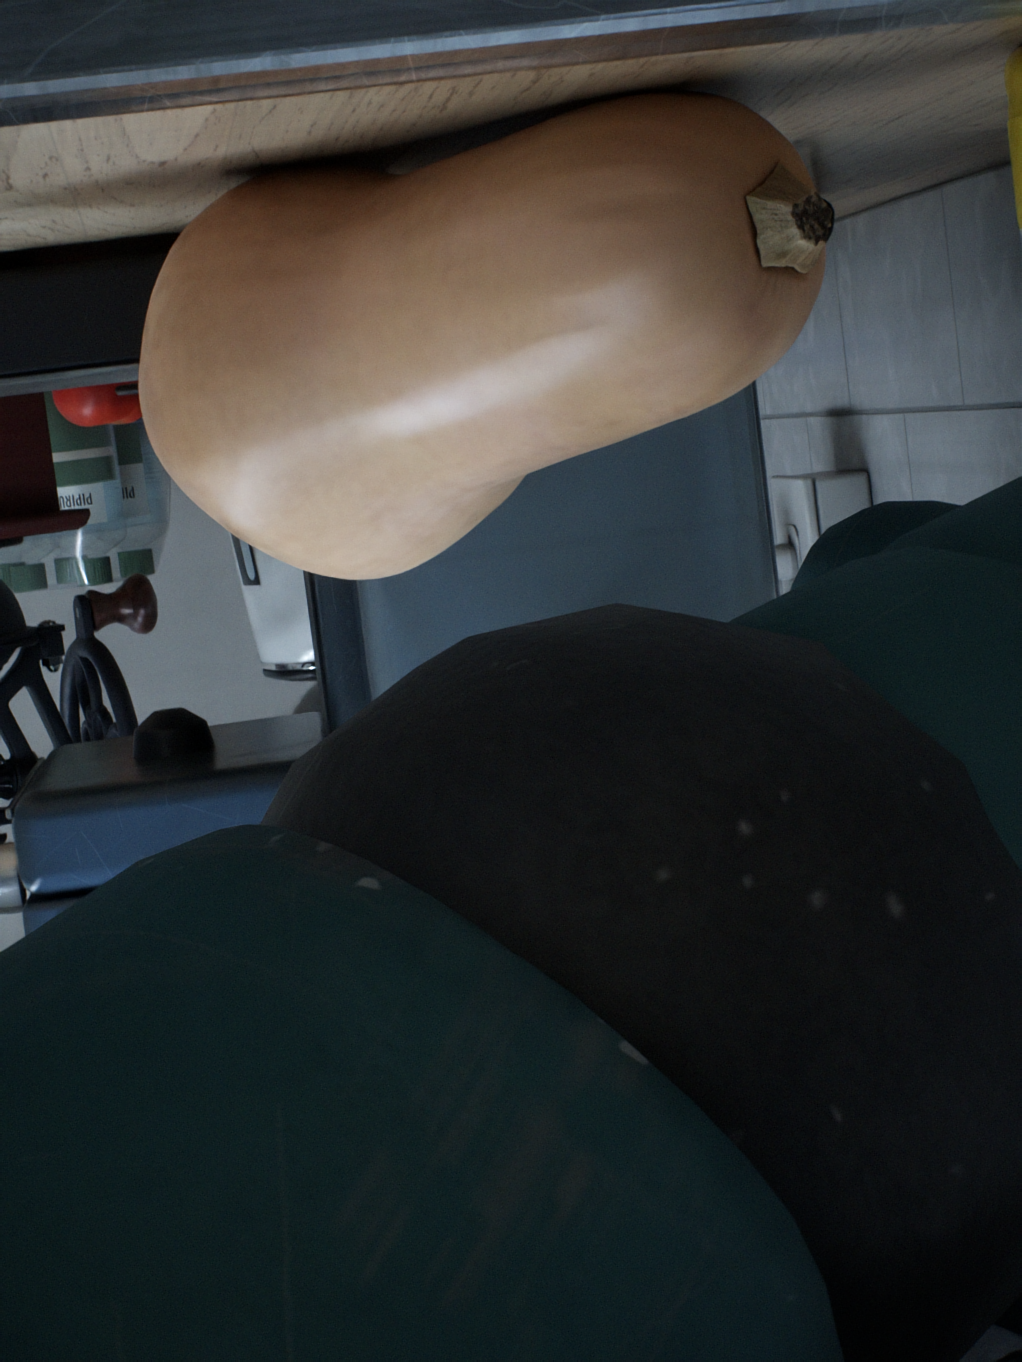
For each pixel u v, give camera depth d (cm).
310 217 72.0
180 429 72.5
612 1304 5.3
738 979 5.9
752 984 6.0
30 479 136.9
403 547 74.6
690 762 6.1
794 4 54.1
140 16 52.2
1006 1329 13.4
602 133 65.9
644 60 60.9
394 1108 5.4
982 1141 6.1
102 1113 5.3
